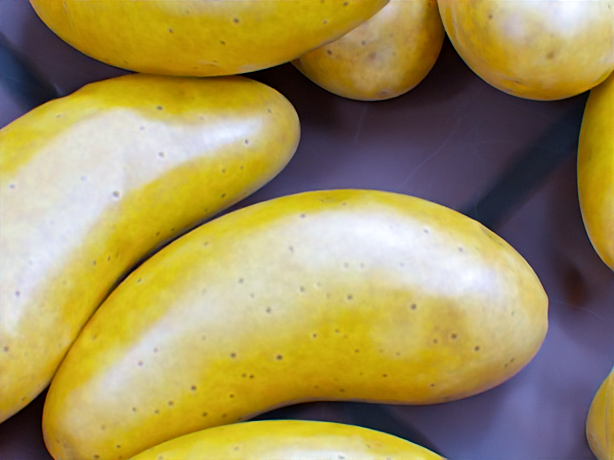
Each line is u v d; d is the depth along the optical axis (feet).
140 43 1.194
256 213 1.173
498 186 1.331
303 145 1.343
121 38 1.200
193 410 1.160
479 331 1.159
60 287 1.157
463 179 1.333
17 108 1.351
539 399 1.261
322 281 1.139
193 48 1.178
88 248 1.170
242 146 1.221
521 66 1.165
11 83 1.360
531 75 1.170
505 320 1.166
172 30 1.171
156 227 1.207
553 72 1.167
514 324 1.171
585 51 1.165
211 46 1.172
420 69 1.285
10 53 1.371
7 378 1.143
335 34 1.175
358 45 1.264
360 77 1.279
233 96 1.233
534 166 1.339
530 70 1.166
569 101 1.363
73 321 1.174
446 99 1.362
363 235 1.151
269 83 1.365
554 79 1.174
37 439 1.241
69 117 1.202
